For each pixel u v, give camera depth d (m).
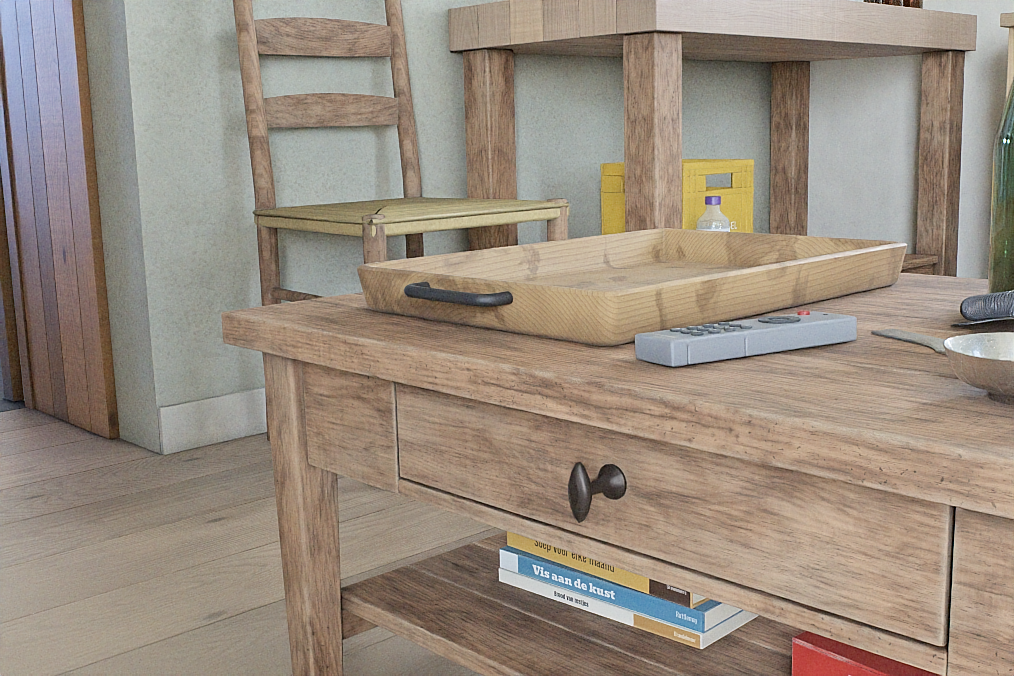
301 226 2.018
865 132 3.338
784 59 3.180
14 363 2.618
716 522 0.725
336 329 0.956
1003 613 0.595
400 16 2.341
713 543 0.729
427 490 0.939
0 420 2.457
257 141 2.122
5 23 2.363
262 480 1.980
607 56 2.852
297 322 0.998
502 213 2.029
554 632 1.024
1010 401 0.643
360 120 2.313
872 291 1.087
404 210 1.956
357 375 0.988
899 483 0.587
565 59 2.775
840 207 3.432
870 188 3.352
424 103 2.497
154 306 2.120
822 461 0.619
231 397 2.238
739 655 0.969
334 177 2.359
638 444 0.764
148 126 2.073
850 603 0.662
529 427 0.839
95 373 2.273
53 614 1.437
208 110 2.150
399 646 1.325
